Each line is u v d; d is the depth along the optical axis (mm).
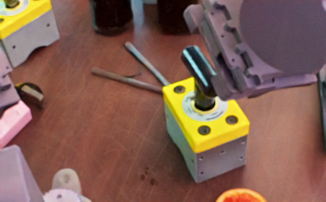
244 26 289
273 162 572
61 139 618
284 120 612
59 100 662
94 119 636
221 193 551
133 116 634
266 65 373
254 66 367
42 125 635
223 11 386
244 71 368
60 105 656
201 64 504
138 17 765
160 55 705
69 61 711
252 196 540
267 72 370
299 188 546
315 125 603
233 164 563
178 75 676
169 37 729
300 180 553
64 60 713
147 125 623
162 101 647
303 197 538
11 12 679
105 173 580
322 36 262
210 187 557
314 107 622
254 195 540
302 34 269
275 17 273
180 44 717
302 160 571
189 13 398
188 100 547
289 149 582
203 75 495
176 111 540
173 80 671
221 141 523
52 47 735
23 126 633
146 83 663
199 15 399
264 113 622
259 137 598
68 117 641
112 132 619
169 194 555
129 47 712
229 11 381
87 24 764
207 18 379
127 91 664
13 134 621
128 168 582
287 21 270
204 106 533
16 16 672
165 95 561
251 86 365
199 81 497
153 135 612
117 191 562
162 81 665
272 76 380
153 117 631
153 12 771
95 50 722
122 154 596
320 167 562
